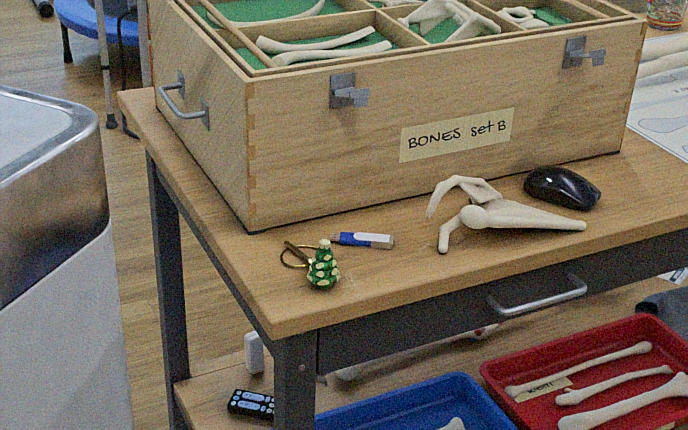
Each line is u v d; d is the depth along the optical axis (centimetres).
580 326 193.4
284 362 107.0
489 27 121.5
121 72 320.6
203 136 122.1
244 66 105.4
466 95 117.2
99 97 334.9
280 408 112.3
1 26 393.2
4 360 88.4
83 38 384.5
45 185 87.5
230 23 117.6
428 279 106.3
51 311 93.3
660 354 185.8
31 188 85.7
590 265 122.7
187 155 130.1
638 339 189.7
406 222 116.8
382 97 111.5
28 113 94.3
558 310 197.9
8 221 83.9
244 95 103.4
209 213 117.0
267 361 180.4
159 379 207.0
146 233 258.4
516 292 118.7
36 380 93.8
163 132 136.1
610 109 130.1
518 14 135.4
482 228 111.0
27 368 92.0
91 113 95.0
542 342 188.4
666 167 132.1
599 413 165.3
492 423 164.7
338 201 116.4
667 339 185.4
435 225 116.4
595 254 122.0
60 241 91.8
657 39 177.2
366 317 108.8
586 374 179.8
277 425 115.0
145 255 249.0
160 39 132.0
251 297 103.1
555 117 126.1
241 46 121.8
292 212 114.1
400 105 113.3
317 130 109.6
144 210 268.9
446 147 119.9
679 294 199.3
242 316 227.7
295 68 105.6
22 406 92.8
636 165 132.3
